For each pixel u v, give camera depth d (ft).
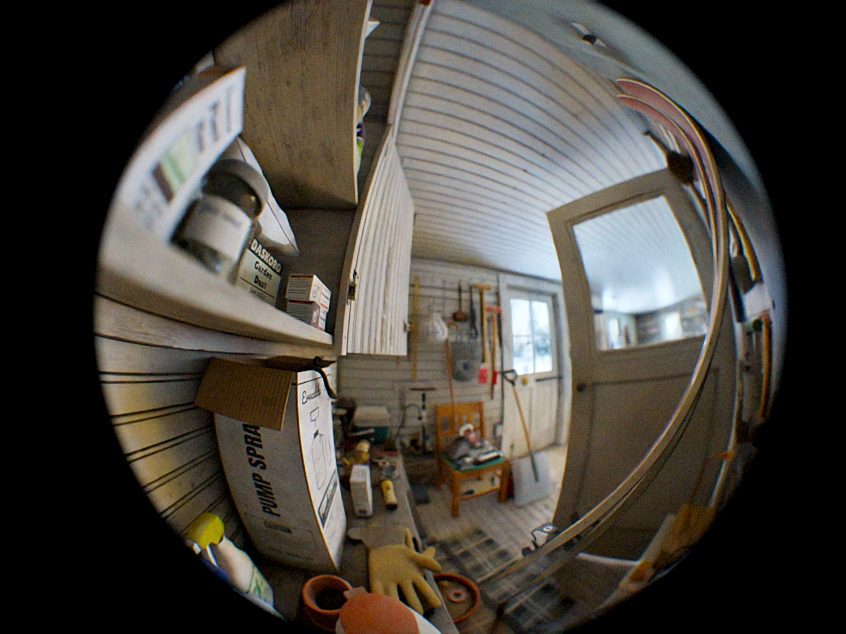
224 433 0.550
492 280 6.681
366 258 1.603
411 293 5.685
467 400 5.463
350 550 0.708
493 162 2.718
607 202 2.286
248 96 0.278
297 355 2.035
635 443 1.511
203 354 0.601
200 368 0.560
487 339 6.101
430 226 4.542
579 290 2.678
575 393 2.452
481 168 2.867
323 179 1.024
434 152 2.570
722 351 0.755
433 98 1.648
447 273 6.188
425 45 0.890
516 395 5.110
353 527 0.997
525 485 3.409
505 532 2.348
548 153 2.343
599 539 1.094
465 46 0.898
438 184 3.266
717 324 0.179
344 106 0.564
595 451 1.943
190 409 0.414
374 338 1.773
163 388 0.261
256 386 0.658
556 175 2.761
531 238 4.854
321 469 0.886
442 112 1.868
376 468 2.204
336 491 1.046
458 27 0.647
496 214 4.057
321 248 1.254
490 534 2.358
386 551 0.666
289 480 0.619
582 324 2.577
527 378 6.475
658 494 0.845
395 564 0.556
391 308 2.259
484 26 0.602
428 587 0.388
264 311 0.368
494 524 2.665
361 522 1.091
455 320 5.651
